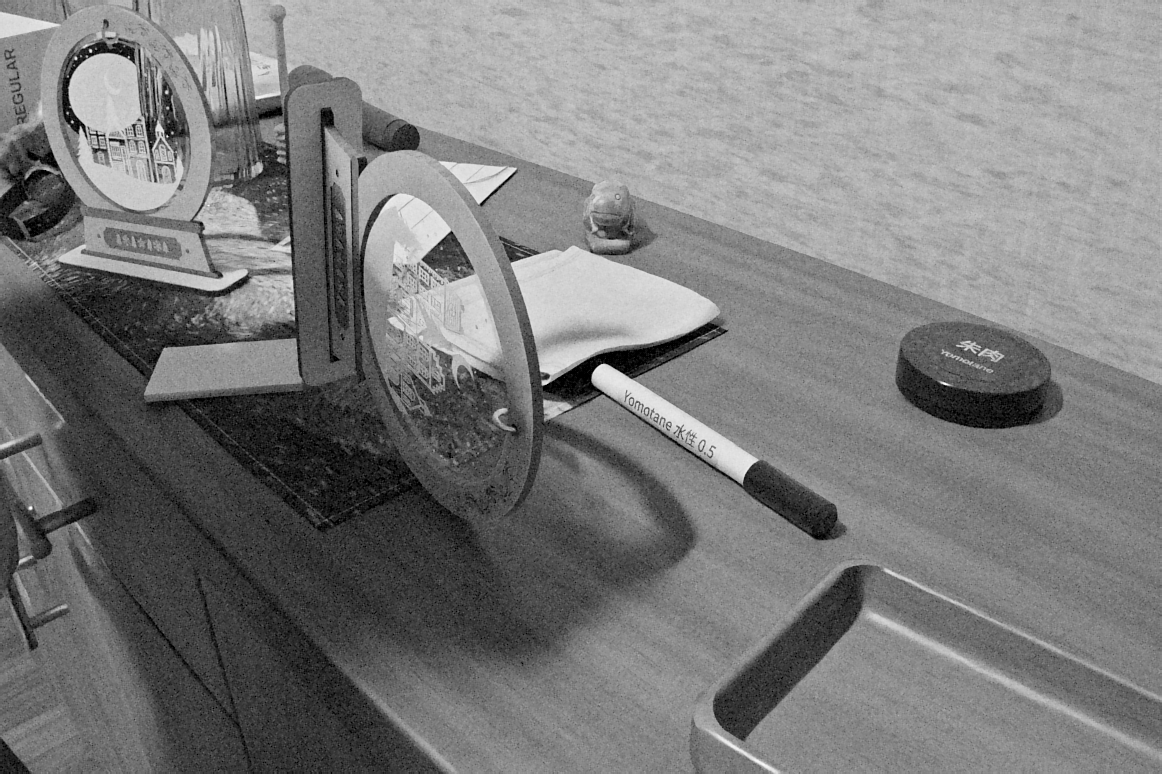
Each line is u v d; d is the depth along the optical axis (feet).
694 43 1.931
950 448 1.304
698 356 1.520
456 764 0.867
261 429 1.332
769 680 0.916
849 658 0.957
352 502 1.195
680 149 2.053
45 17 4.715
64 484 1.928
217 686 1.540
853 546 1.131
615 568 1.100
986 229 1.628
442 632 1.012
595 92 2.169
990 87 1.535
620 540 1.143
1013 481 1.238
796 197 1.888
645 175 2.149
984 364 1.385
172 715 1.935
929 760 0.845
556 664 0.975
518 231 1.956
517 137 2.406
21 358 1.643
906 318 1.638
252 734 1.487
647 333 1.520
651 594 1.064
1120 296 1.496
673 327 1.547
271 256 1.847
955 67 1.566
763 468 1.196
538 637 1.007
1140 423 1.357
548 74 2.254
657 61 2.014
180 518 1.197
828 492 1.221
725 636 1.009
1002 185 1.580
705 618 1.032
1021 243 1.590
